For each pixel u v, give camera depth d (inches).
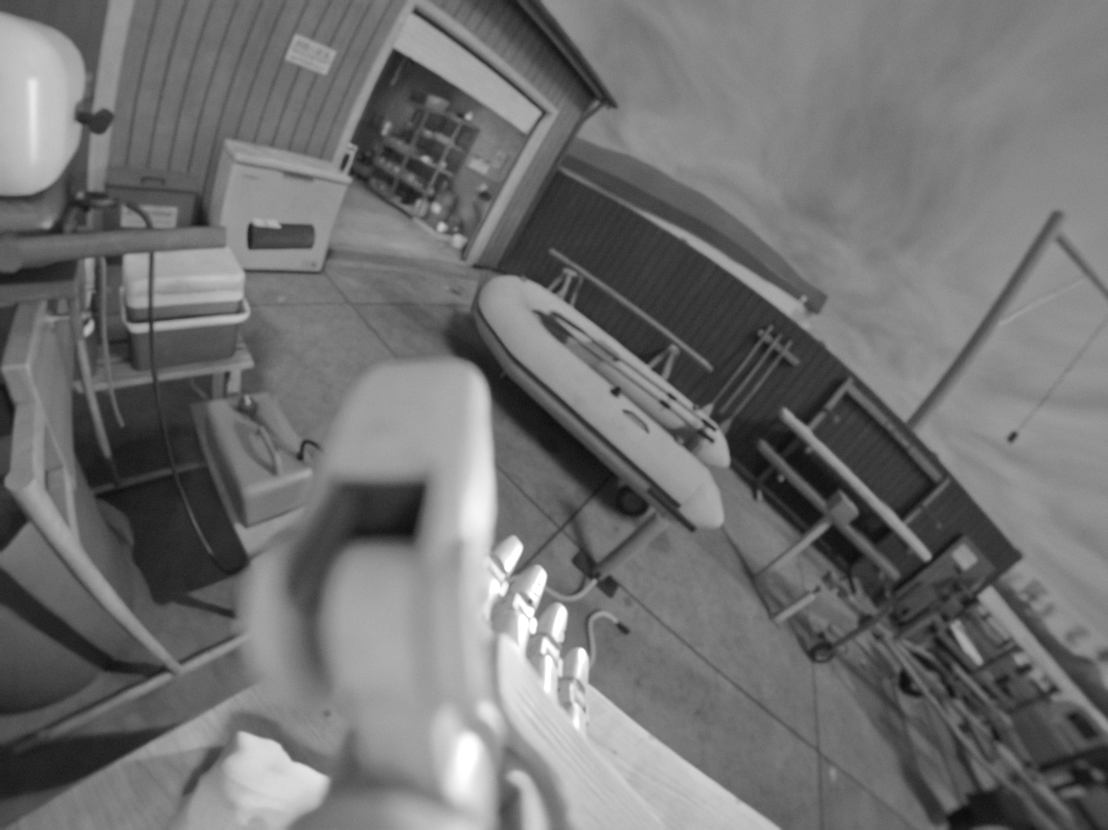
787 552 83.89
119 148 50.91
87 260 22.85
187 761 5.28
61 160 7.69
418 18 88.37
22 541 9.86
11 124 5.05
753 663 61.88
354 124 99.46
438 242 210.68
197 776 5.13
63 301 14.04
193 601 29.03
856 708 57.49
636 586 69.15
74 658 13.73
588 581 64.79
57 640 12.17
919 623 53.63
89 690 15.28
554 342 84.21
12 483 6.21
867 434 125.62
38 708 11.07
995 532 86.39
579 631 54.28
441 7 85.95
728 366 159.99
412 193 248.37
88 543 16.69
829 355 132.91
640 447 71.02
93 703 14.78
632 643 56.21
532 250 208.05
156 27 40.11
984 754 31.57
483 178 213.35
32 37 4.35
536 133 165.43
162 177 59.85
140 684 18.48
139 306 27.47
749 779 36.70
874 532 124.50
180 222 65.67
